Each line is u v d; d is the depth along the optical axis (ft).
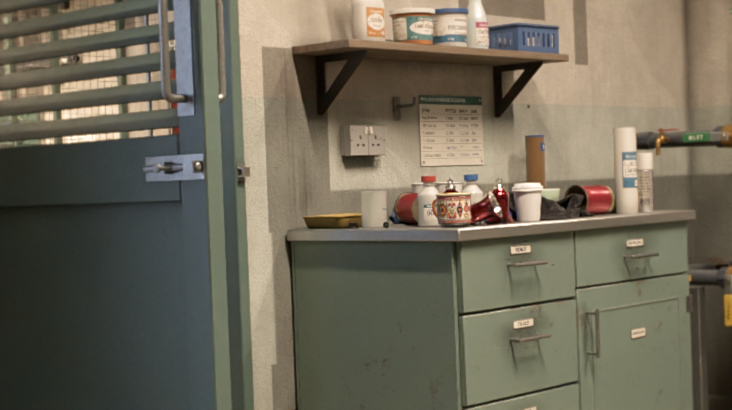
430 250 11.104
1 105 9.240
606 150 15.967
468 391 10.976
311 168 12.479
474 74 14.213
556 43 14.160
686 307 13.430
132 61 8.308
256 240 11.979
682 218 13.308
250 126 11.949
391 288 11.415
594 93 15.807
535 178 14.397
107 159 8.383
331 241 11.879
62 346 8.862
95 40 8.528
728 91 16.964
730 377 17.095
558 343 11.877
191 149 7.868
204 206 7.813
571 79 15.477
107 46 8.385
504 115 14.570
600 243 12.370
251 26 11.975
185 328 8.052
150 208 8.221
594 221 12.208
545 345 11.739
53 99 8.847
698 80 17.245
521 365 11.489
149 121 8.184
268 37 12.119
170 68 7.991
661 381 13.080
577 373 12.078
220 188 7.873
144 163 8.151
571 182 15.444
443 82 13.849
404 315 11.326
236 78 11.814
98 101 8.479
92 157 8.481
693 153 17.335
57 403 8.923
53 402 8.952
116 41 8.355
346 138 12.704
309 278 12.086
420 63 13.597
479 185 14.243
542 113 15.065
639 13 16.536
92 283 8.626
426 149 13.625
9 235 9.210
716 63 17.062
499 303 11.285
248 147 11.928
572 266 12.047
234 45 11.803
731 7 16.889
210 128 7.823
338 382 11.887
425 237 11.070
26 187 8.958
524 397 11.513
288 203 12.264
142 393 8.339
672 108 17.053
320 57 12.526
